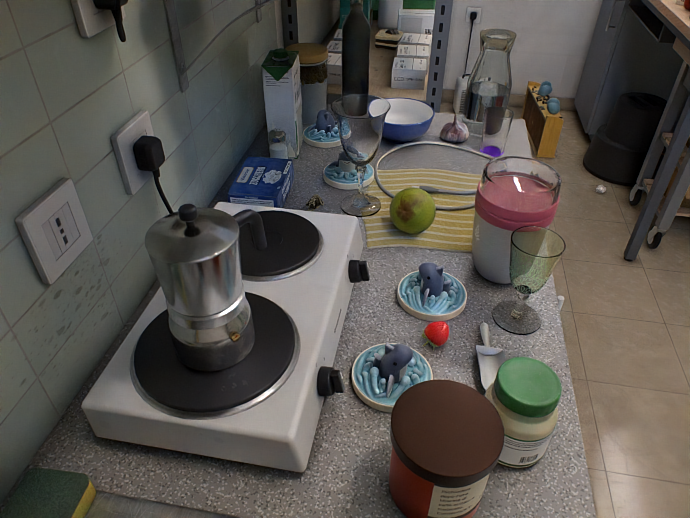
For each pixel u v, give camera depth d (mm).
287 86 1019
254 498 553
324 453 593
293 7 1278
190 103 860
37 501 514
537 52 3330
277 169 983
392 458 527
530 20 3227
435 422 499
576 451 596
